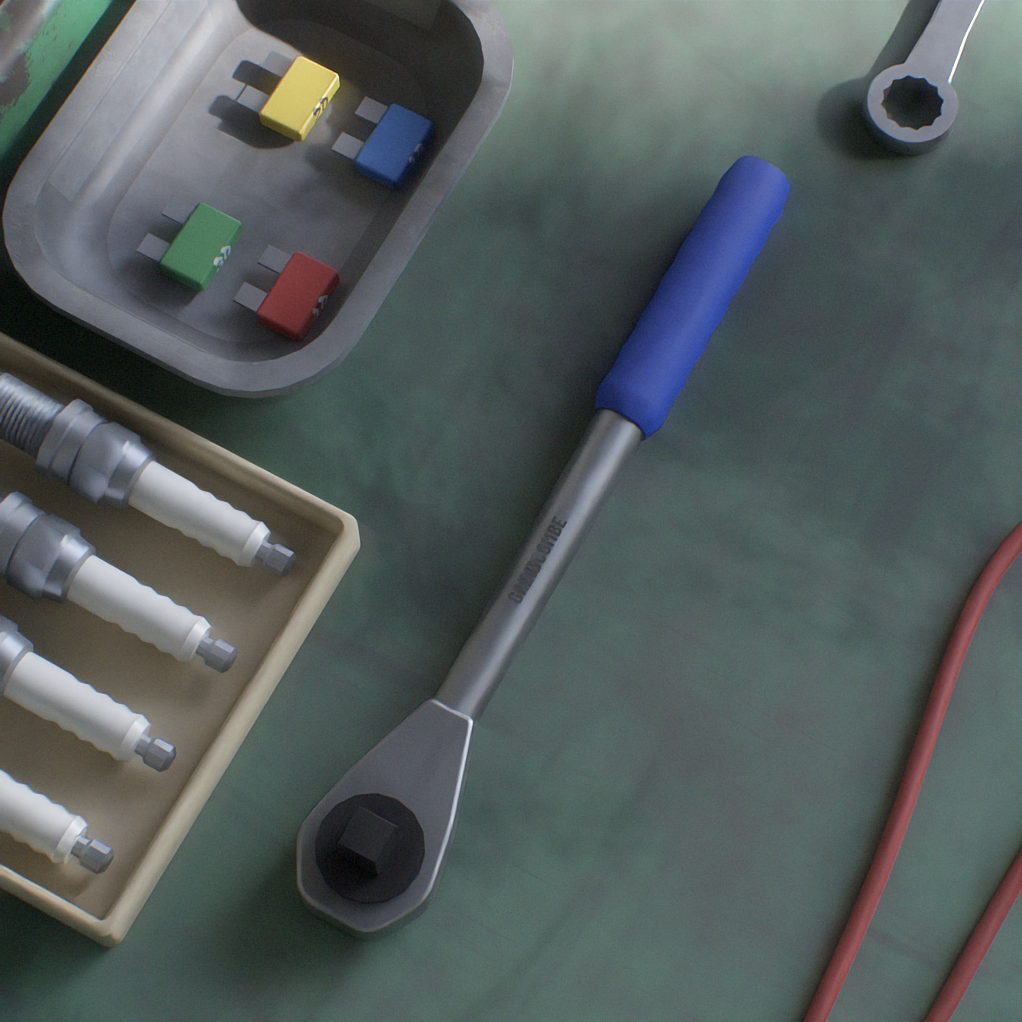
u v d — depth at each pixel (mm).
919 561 545
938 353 563
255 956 511
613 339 563
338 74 584
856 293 568
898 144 577
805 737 530
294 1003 508
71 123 556
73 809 519
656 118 584
